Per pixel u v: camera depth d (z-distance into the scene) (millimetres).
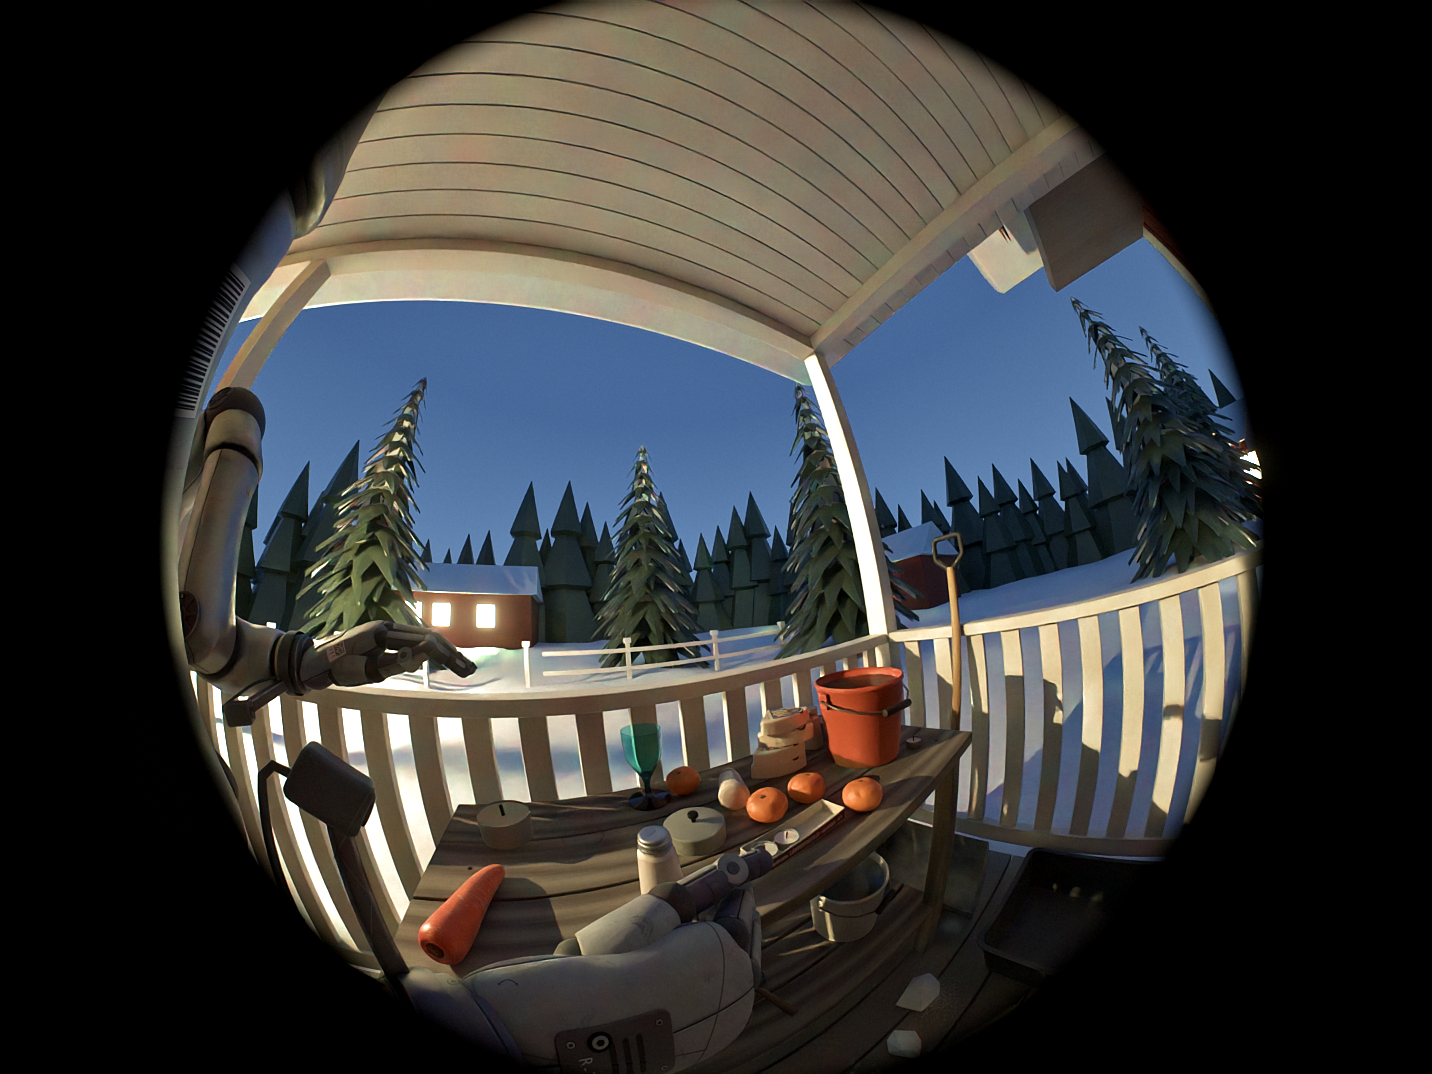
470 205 541
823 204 754
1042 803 424
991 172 395
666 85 322
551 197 641
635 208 758
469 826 297
